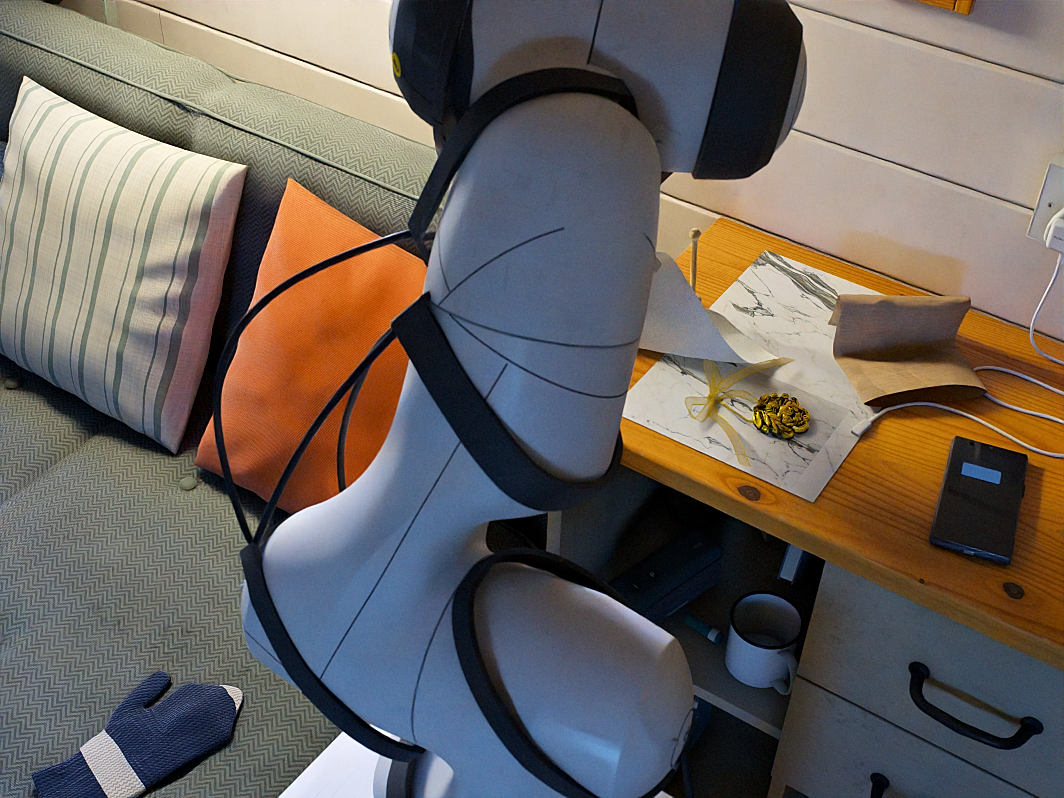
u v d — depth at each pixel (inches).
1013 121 52.26
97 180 67.13
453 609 26.08
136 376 68.21
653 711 25.45
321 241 61.90
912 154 55.58
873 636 49.42
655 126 25.87
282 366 62.53
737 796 71.15
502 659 25.73
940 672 48.44
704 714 72.68
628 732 25.18
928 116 54.22
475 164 23.87
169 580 63.44
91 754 55.83
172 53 70.87
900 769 52.70
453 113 26.61
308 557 27.12
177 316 67.34
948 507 48.14
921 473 49.99
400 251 61.82
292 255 62.36
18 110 71.03
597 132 23.28
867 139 56.40
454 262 24.10
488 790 26.98
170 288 66.76
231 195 65.91
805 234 60.93
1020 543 47.38
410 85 26.29
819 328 56.52
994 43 51.00
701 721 72.74
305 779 40.60
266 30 73.97
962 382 52.98
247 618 27.82
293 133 65.20
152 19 79.09
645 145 23.93
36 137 69.40
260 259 69.81
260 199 67.24
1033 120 51.77
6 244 71.40
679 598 61.71
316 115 65.99
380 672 26.44
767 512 48.28
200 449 67.67
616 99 24.82
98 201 67.02
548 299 23.52
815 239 60.77
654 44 25.21
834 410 52.52
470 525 26.01
